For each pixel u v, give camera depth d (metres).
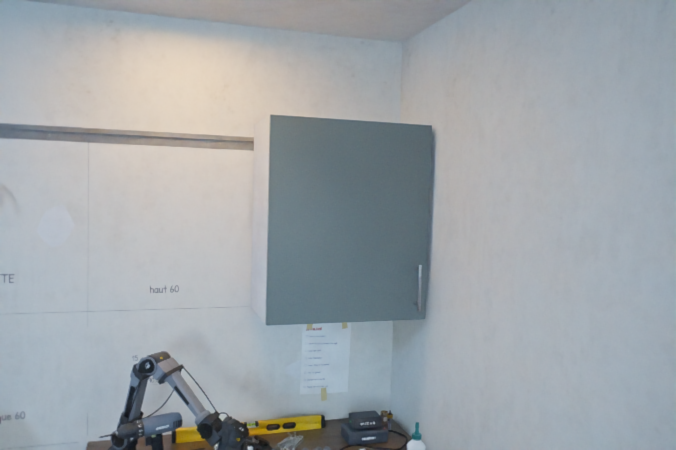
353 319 2.074
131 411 1.877
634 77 1.244
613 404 1.293
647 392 1.204
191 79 2.196
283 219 1.976
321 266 2.027
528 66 1.602
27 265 2.073
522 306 1.618
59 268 2.104
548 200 1.515
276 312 1.990
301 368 2.396
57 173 2.082
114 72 2.116
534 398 1.563
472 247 1.878
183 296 2.239
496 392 1.738
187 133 2.194
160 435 1.824
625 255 1.264
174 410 2.257
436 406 2.110
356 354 2.465
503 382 1.704
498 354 1.730
